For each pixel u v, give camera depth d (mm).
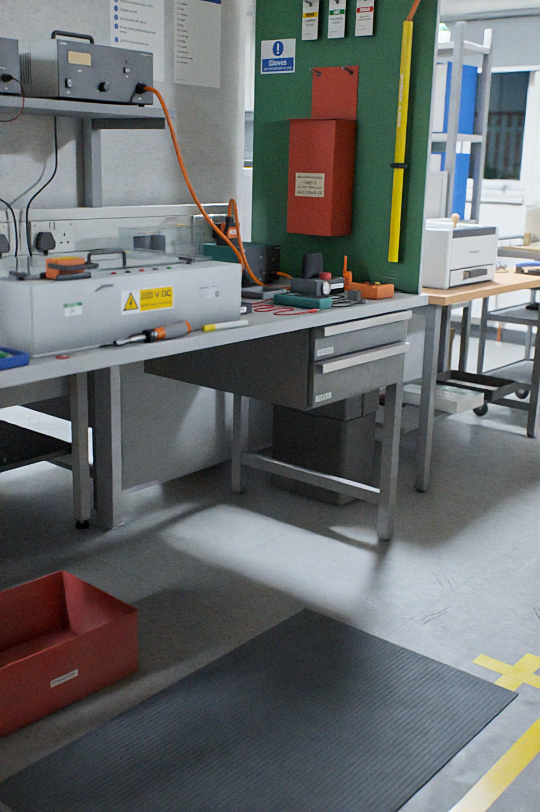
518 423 4371
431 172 4130
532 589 2654
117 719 1984
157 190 2858
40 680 1962
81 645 2028
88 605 2275
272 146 3013
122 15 2634
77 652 2024
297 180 2837
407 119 2681
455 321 6588
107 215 2661
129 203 2780
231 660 2229
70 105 2141
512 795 1782
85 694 2065
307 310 2413
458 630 2409
